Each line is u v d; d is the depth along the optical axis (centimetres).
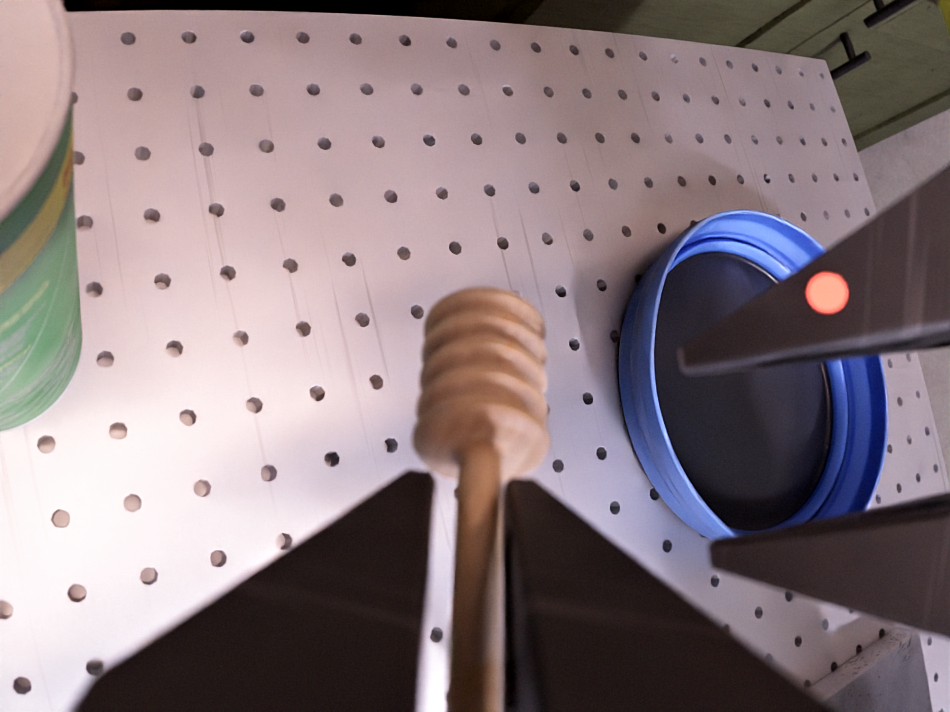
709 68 44.6
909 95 104.6
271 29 31.4
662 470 33.6
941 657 44.5
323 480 28.6
